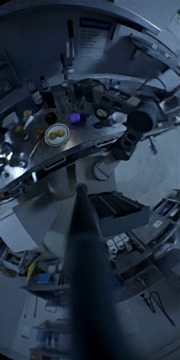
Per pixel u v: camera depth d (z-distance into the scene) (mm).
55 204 1371
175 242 980
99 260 53
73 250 63
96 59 266
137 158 1646
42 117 498
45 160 530
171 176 1912
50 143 513
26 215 633
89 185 610
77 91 233
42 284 604
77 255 56
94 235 84
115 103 212
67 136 533
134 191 1657
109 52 207
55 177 1359
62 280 737
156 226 1177
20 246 497
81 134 568
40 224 770
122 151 424
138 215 290
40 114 491
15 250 479
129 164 1611
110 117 605
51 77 319
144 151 1682
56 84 403
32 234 569
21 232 508
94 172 549
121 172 1583
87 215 135
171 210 1302
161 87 638
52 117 469
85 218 122
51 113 464
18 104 368
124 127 631
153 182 1758
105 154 1511
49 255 1344
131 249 1336
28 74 198
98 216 312
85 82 176
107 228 268
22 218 560
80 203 196
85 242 73
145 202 1732
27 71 173
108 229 269
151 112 167
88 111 568
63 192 1394
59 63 227
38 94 359
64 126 524
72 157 1212
